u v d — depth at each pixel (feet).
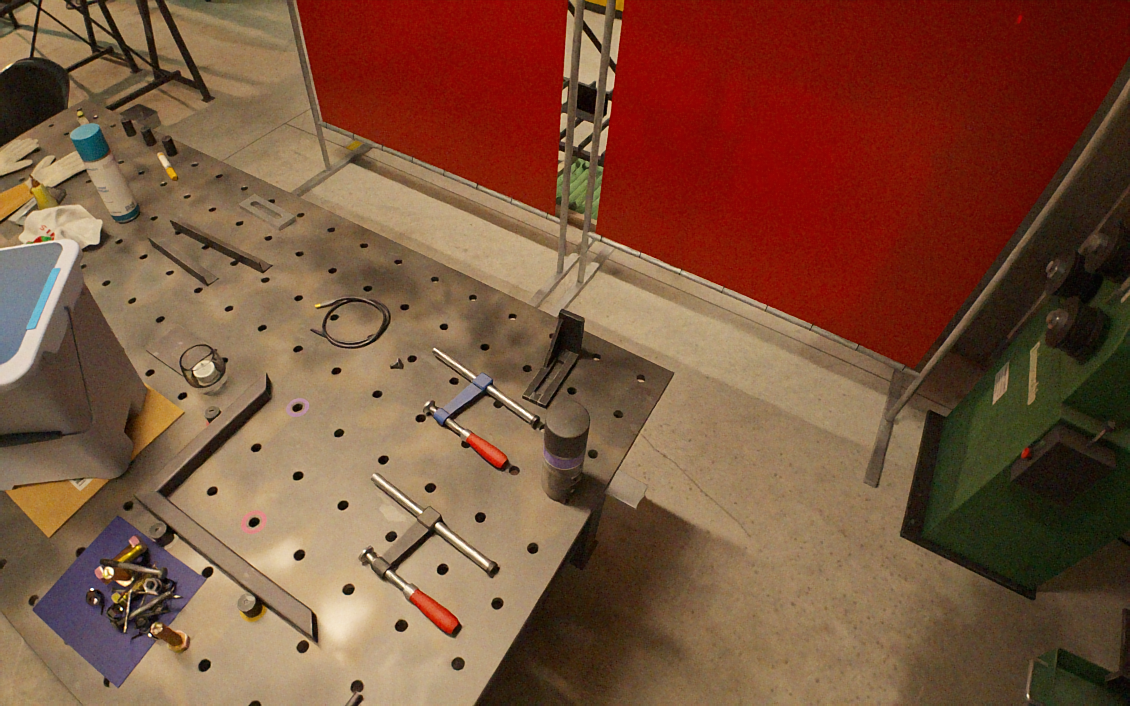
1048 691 3.212
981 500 5.521
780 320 8.280
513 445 3.523
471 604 2.940
